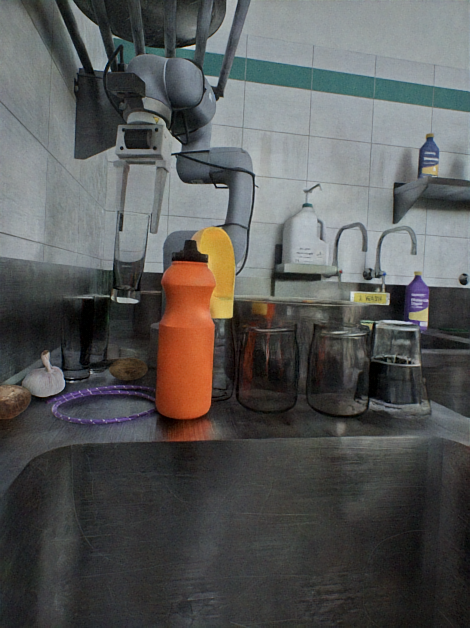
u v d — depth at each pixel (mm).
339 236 1629
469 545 441
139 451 418
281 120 1679
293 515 449
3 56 595
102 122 1041
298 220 1562
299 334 613
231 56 915
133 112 613
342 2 1719
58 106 881
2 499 307
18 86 655
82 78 1029
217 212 1640
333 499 458
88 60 972
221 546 435
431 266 1822
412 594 477
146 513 420
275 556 446
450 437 474
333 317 623
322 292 1704
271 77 1667
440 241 1827
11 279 601
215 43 1622
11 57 623
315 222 1570
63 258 978
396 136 1775
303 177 1702
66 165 968
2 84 596
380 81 1754
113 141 1047
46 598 391
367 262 1765
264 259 1681
